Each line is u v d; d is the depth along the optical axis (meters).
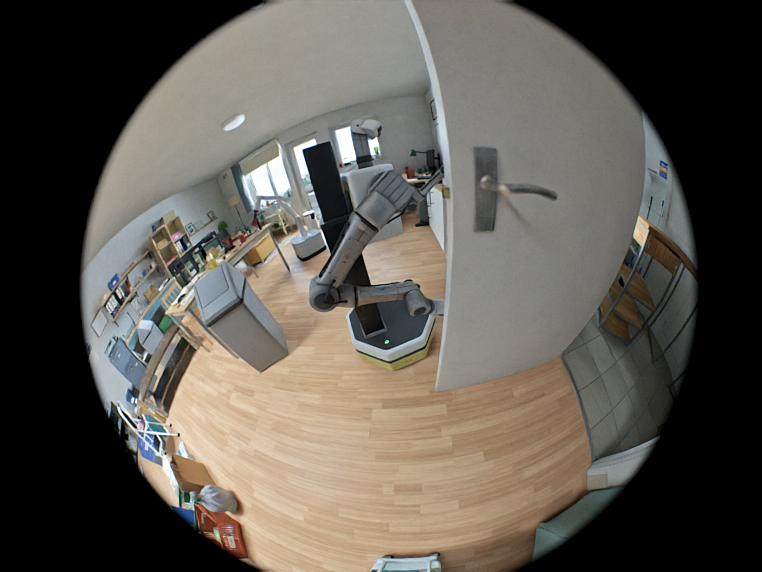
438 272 1.717
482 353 0.591
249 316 0.912
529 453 0.443
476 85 0.125
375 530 0.278
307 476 0.535
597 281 0.357
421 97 2.237
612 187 0.149
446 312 0.452
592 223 0.234
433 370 0.996
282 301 1.801
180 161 0.890
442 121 0.185
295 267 2.379
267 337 1.052
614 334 0.614
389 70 1.191
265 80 0.652
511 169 0.210
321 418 0.837
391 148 3.058
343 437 0.742
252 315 0.930
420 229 2.580
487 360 0.638
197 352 1.311
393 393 0.927
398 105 2.394
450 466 0.542
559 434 0.433
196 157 1.198
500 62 0.078
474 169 0.221
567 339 0.618
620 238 0.229
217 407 0.811
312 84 1.160
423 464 0.580
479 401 0.780
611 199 0.171
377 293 0.627
